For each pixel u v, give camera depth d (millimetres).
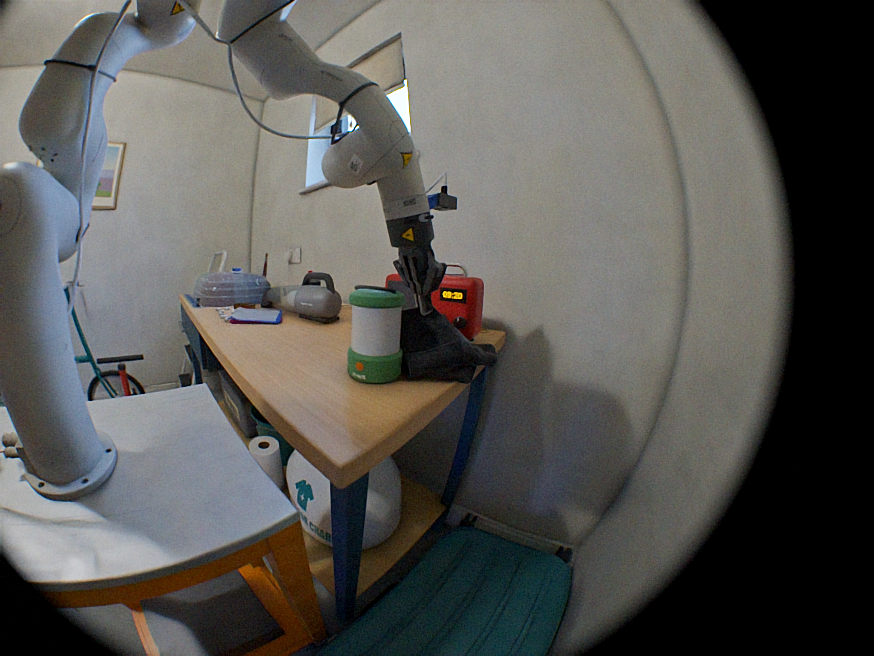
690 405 147
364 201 1023
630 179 342
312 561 430
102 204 1124
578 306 473
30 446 69
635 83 253
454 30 625
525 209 572
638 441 284
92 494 97
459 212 724
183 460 193
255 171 1934
